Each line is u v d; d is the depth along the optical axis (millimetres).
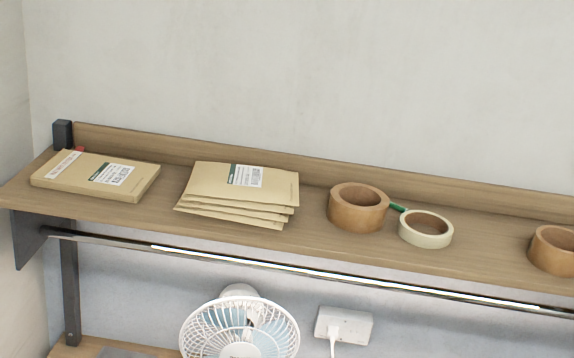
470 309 1296
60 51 1117
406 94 1083
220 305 1181
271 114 1131
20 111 1144
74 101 1163
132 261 1336
